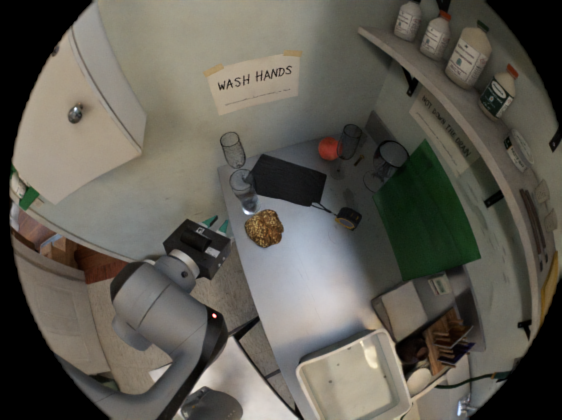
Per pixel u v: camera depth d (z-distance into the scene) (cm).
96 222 69.1
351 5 34.1
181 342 19.4
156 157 57.8
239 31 34.9
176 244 38.3
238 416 37.8
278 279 58.4
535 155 19.8
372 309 54.4
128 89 33.2
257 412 41.1
